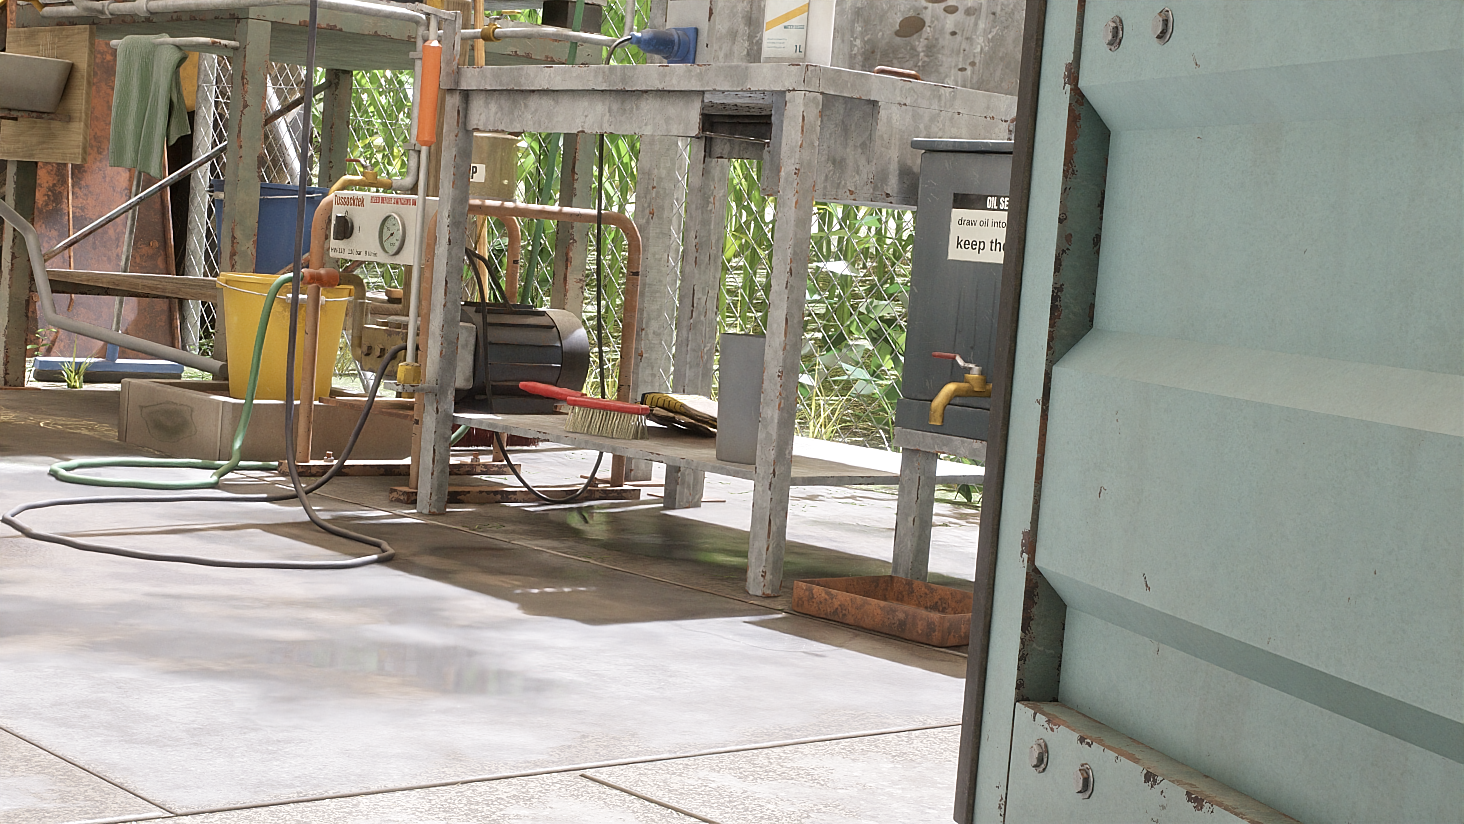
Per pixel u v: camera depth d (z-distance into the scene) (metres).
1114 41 1.854
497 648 2.820
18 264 5.919
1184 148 1.807
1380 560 1.455
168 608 2.898
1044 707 1.936
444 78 4.014
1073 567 1.879
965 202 3.379
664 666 2.791
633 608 3.199
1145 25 1.809
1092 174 1.933
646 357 4.838
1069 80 1.921
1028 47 1.984
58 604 2.861
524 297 4.836
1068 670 1.954
